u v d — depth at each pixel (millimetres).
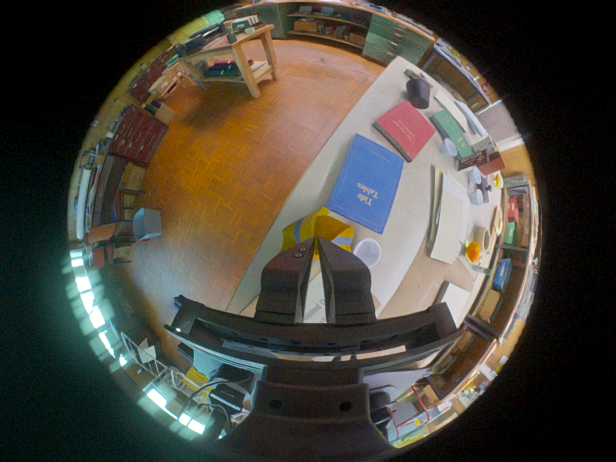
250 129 1081
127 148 666
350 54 946
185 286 1197
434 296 341
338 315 61
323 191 342
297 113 1055
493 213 301
